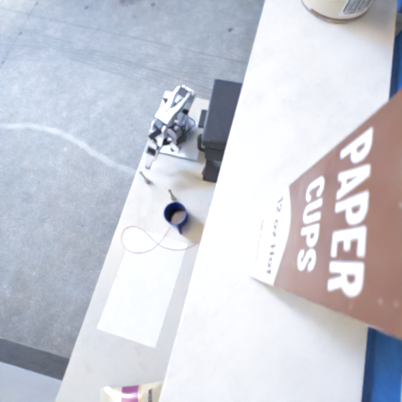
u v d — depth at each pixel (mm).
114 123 1973
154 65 2114
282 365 270
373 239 88
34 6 2260
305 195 166
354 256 97
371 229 90
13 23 2209
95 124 1969
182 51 2153
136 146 1925
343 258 104
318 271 124
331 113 349
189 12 2261
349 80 363
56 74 2081
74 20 2224
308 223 150
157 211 872
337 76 364
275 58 371
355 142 115
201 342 275
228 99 613
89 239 1745
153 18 2239
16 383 1196
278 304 286
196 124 942
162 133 726
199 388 264
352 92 358
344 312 95
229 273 294
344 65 369
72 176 1859
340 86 360
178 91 722
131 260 829
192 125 924
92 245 1735
